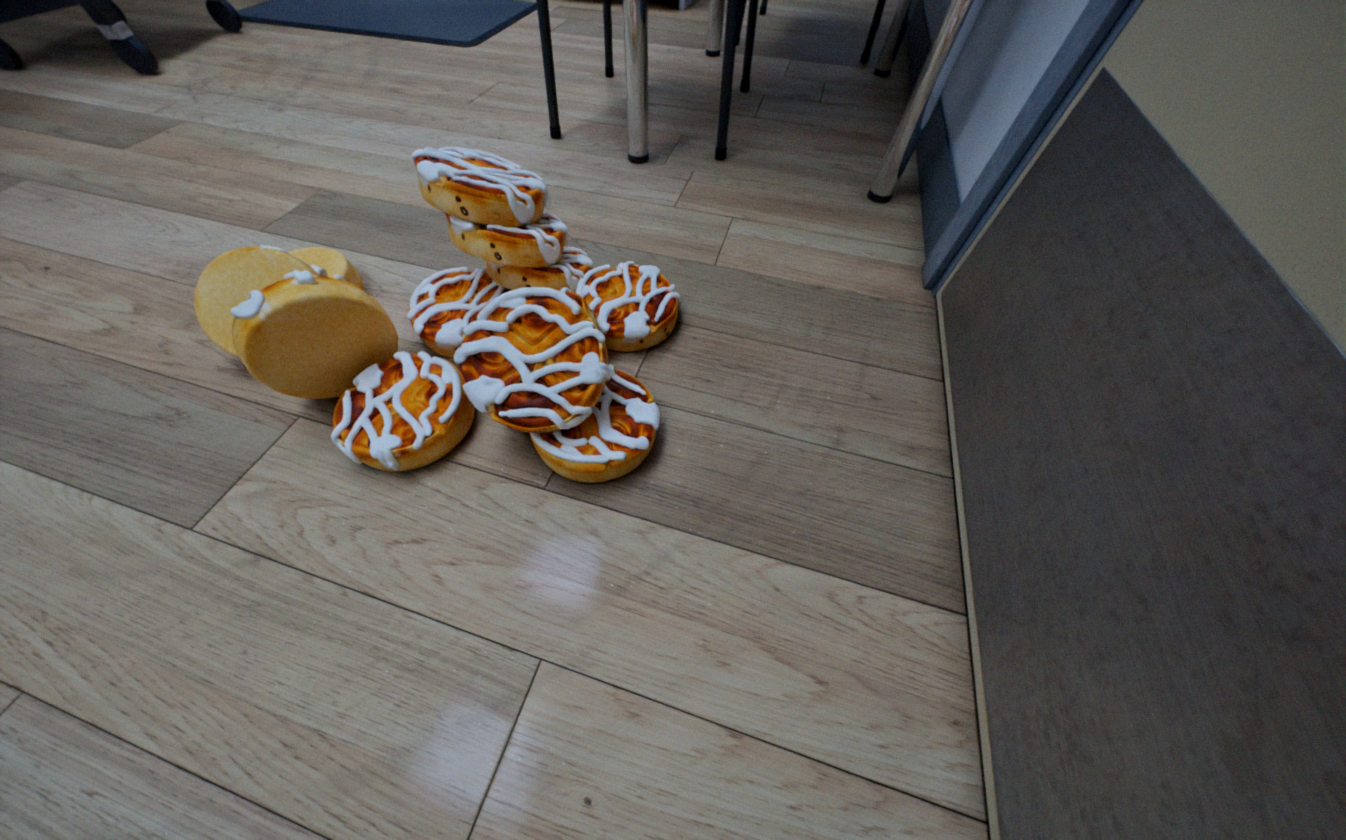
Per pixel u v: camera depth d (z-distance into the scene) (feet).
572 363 1.221
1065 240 1.148
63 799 0.934
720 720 1.029
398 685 1.061
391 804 0.936
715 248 2.123
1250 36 0.798
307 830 0.913
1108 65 1.168
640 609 1.169
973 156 1.891
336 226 2.190
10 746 0.985
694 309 1.865
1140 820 0.644
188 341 1.718
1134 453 0.803
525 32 4.065
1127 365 0.866
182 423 1.494
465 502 1.340
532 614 1.158
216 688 1.053
